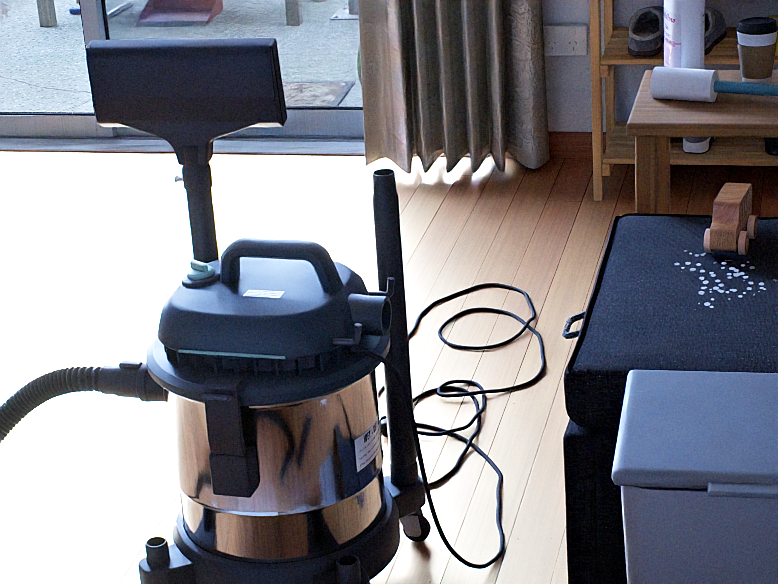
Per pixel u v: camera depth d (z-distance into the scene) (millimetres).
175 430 2462
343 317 2374
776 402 2093
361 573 2440
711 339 2329
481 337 3379
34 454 3052
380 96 4285
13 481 2967
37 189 4350
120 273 3802
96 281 3768
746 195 2610
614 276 2561
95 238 4008
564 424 3029
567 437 2309
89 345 3463
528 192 4104
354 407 2418
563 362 3254
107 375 2556
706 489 1959
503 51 4223
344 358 2391
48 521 2835
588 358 2309
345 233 3936
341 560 2424
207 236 2585
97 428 3129
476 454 2950
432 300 3558
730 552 1986
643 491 1970
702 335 2342
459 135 4264
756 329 2346
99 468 2990
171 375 2384
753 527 1967
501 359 3283
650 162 2786
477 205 4046
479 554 2660
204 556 2480
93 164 4502
